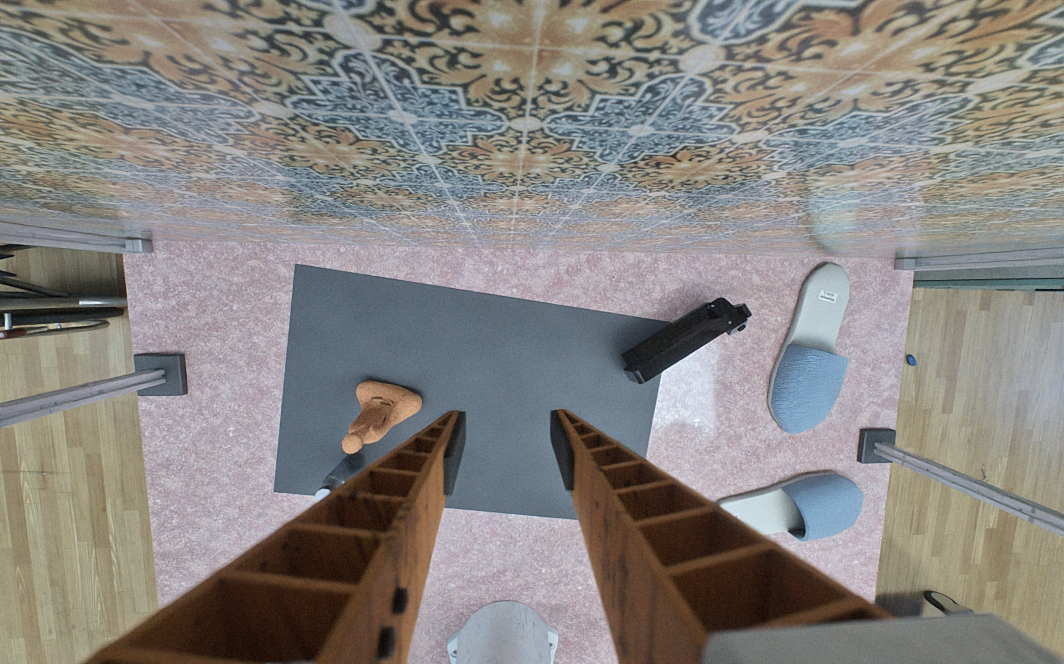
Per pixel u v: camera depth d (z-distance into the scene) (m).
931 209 0.262
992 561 1.633
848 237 0.397
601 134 0.144
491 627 0.591
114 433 1.243
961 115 0.124
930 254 0.551
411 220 0.336
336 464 0.577
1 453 1.218
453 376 0.579
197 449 0.557
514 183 0.213
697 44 0.091
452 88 0.112
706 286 0.602
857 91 0.111
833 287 0.607
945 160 0.166
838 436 0.654
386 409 0.534
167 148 0.166
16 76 0.109
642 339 0.600
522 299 0.576
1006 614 1.671
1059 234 0.358
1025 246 0.447
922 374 1.500
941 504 1.576
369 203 0.270
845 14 0.080
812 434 0.649
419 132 0.145
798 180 0.199
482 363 0.581
